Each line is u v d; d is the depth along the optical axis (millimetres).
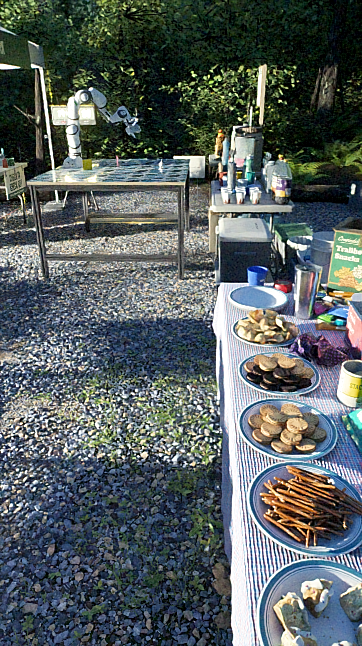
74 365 2733
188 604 1419
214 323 1986
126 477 1904
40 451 2048
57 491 1836
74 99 4284
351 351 1349
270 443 985
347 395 1103
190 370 2671
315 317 1558
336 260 1700
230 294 1689
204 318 3310
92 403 2379
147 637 1332
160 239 5237
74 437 2124
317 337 1380
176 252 4800
